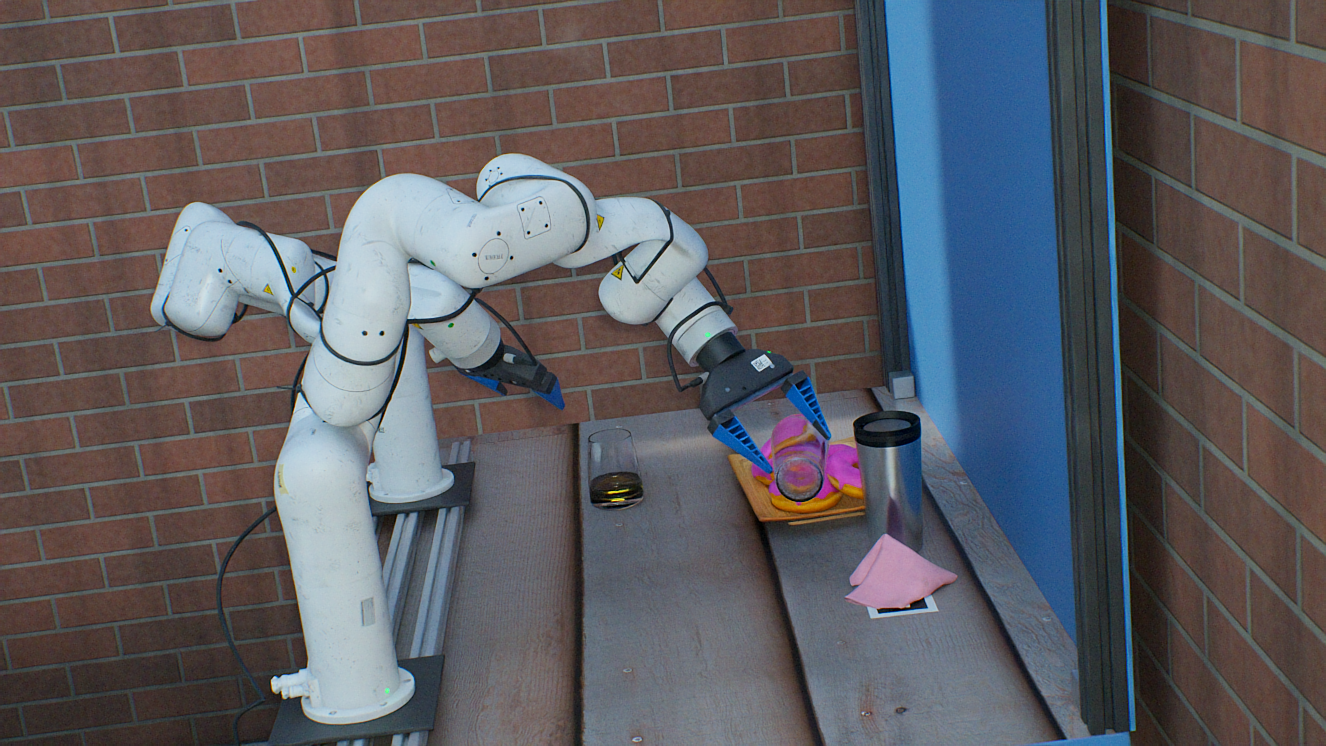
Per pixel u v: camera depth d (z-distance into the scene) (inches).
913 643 81.96
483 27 133.22
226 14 131.96
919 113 103.16
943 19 92.90
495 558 97.56
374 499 104.61
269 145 134.76
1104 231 66.40
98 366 138.71
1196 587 67.33
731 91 135.54
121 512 142.05
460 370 92.37
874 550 88.36
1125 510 69.51
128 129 133.87
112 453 140.68
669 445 112.58
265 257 88.39
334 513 75.09
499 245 72.83
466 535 101.39
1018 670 78.31
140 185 135.05
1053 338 77.11
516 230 73.25
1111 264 66.76
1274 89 53.80
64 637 144.69
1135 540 74.85
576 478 108.56
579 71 134.50
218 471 141.56
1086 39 64.42
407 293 74.47
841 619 85.26
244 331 138.57
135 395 139.50
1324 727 56.10
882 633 83.32
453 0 132.57
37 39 131.73
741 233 138.60
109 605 144.15
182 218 94.50
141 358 138.72
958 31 89.45
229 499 142.25
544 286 138.90
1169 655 71.98
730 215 138.16
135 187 135.08
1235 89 57.02
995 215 85.87
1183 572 68.72
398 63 133.61
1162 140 64.91
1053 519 81.28
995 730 73.47
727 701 78.49
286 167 135.28
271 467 141.71
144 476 141.34
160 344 138.49
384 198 74.57
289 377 139.78
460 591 93.67
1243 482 60.71
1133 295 70.84
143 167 134.70
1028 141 77.40
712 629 85.77
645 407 142.05
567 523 101.44
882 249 115.26
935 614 84.66
